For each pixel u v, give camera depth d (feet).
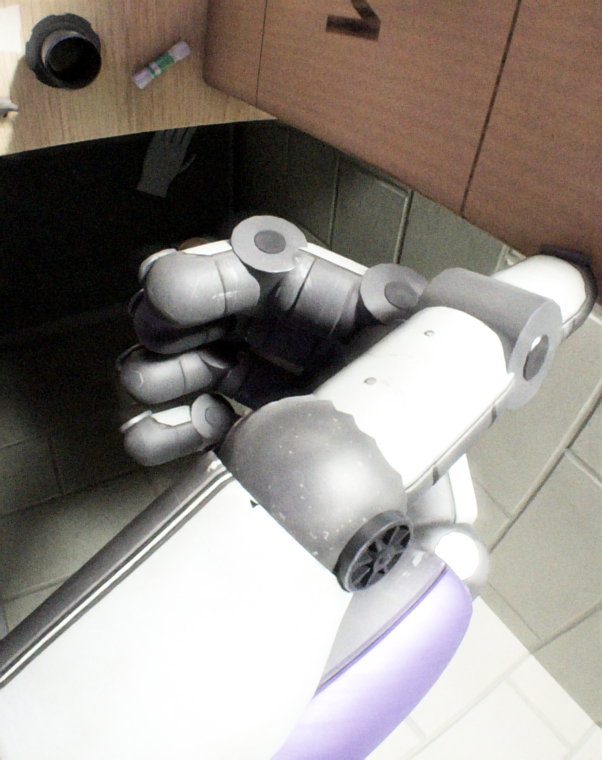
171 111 1.231
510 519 2.389
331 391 0.302
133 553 0.224
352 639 0.260
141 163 3.407
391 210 2.574
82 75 0.819
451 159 0.589
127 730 0.167
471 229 2.129
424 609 0.285
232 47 1.034
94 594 0.209
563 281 0.397
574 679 2.181
